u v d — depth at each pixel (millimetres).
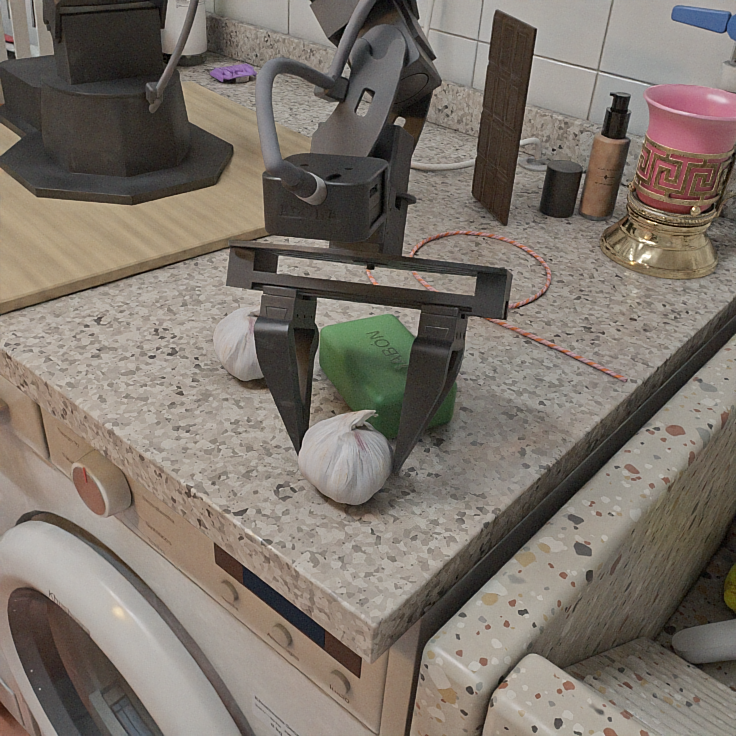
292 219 346
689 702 543
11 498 840
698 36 774
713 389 600
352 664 507
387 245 420
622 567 512
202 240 678
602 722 375
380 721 516
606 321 632
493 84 737
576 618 470
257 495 454
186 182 752
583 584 449
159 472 472
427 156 902
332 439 433
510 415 527
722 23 692
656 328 628
